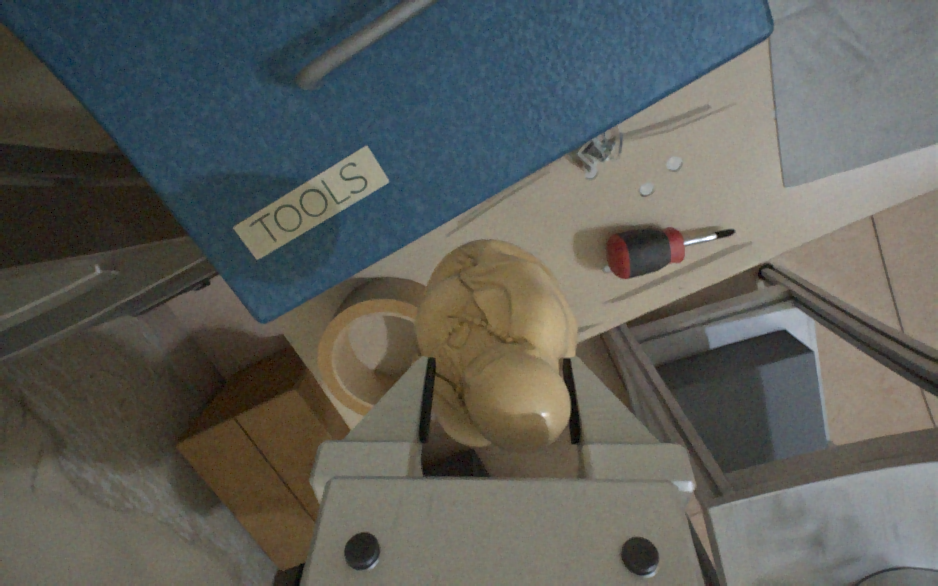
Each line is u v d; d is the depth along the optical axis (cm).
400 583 9.3
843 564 71.5
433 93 28.5
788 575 72.4
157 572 96.0
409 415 13.8
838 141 39.2
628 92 28.5
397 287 40.8
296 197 30.4
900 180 40.3
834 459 69.6
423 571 9.5
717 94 38.0
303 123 29.1
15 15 27.5
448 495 10.5
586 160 38.2
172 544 100.7
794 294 108.5
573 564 9.5
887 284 124.0
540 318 15.0
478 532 9.9
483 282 16.9
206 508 111.3
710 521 70.0
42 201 39.1
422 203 30.6
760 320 110.9
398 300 38.6
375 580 9.4
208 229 31.1
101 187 44.7
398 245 31.6
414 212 30.8
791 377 104.2
